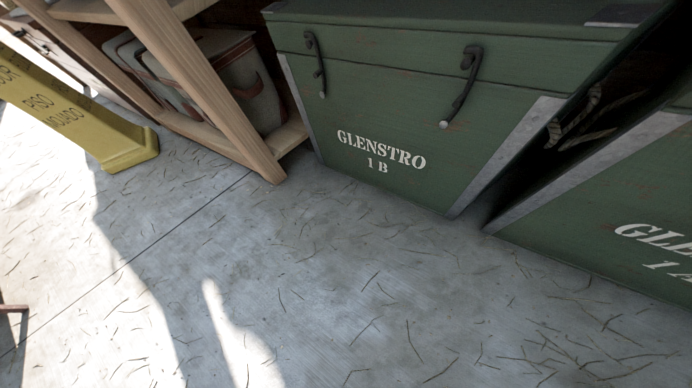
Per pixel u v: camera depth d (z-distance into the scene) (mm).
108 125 822
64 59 890
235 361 500
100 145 868
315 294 528
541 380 375
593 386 358
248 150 555
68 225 875
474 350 413
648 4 162
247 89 540
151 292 638
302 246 596
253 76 527
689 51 301
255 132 532
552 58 196
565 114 370
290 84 449
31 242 879
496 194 541
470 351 414
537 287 436
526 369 385
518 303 431
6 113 1718
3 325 709
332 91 397
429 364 419
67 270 759
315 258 571
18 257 853
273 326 516
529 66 210
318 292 529
